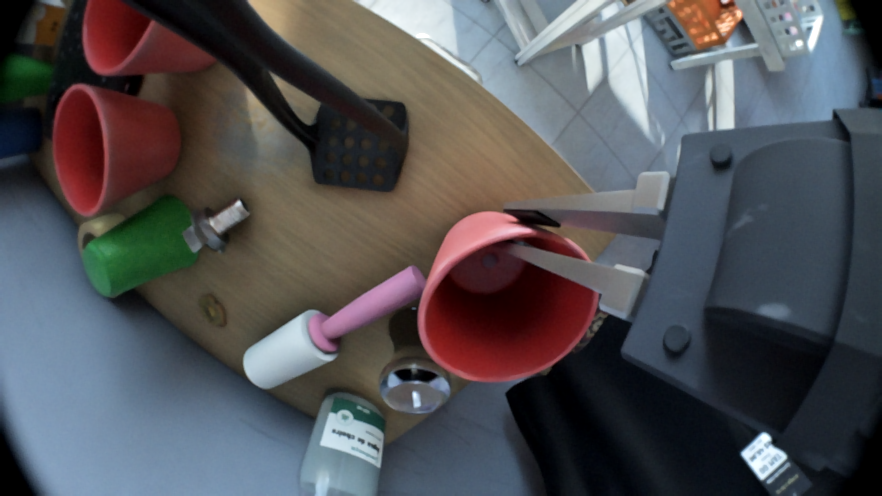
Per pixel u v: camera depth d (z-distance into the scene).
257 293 0.249
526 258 0.122
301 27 0.167
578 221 0.115
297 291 0.250
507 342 0.197
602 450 0.318
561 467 0.343
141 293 0.246
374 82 0.189
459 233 0.175
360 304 0.219
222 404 0.248
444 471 0.378
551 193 0.226
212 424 0.219
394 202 0.224
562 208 0.110
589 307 0.157
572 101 0.961
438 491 0.336
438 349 0.165
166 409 0.188
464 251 0.137
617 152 1.036
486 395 0.646
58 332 0.126
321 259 0.239
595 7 0.383
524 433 0.466
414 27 0.847
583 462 0.335
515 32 0.757
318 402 0.309
